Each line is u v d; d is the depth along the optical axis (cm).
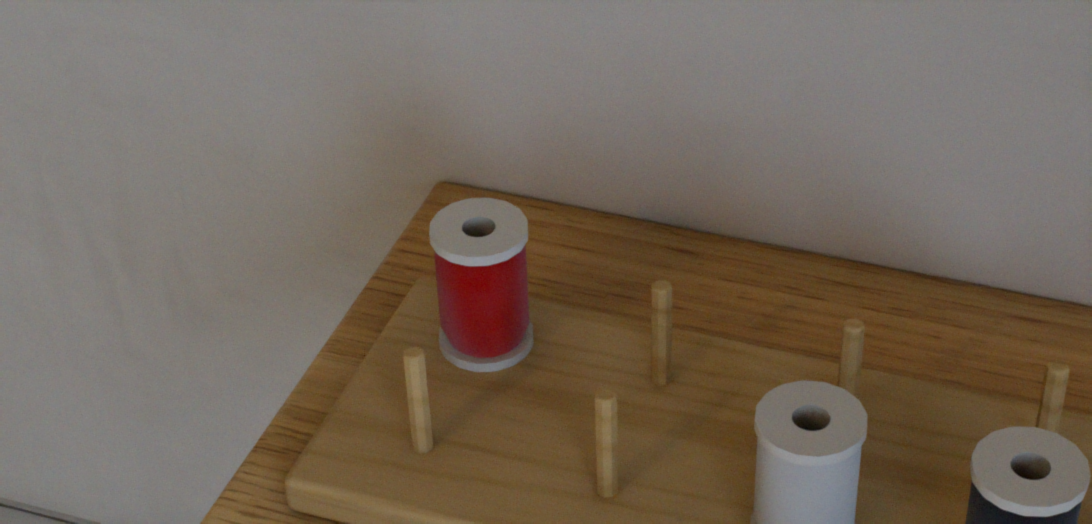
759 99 55.9
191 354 71.6
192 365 71.9
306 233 65.6
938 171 55.3
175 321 70.7
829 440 44.7
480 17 57.5
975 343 55.0
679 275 57.7
